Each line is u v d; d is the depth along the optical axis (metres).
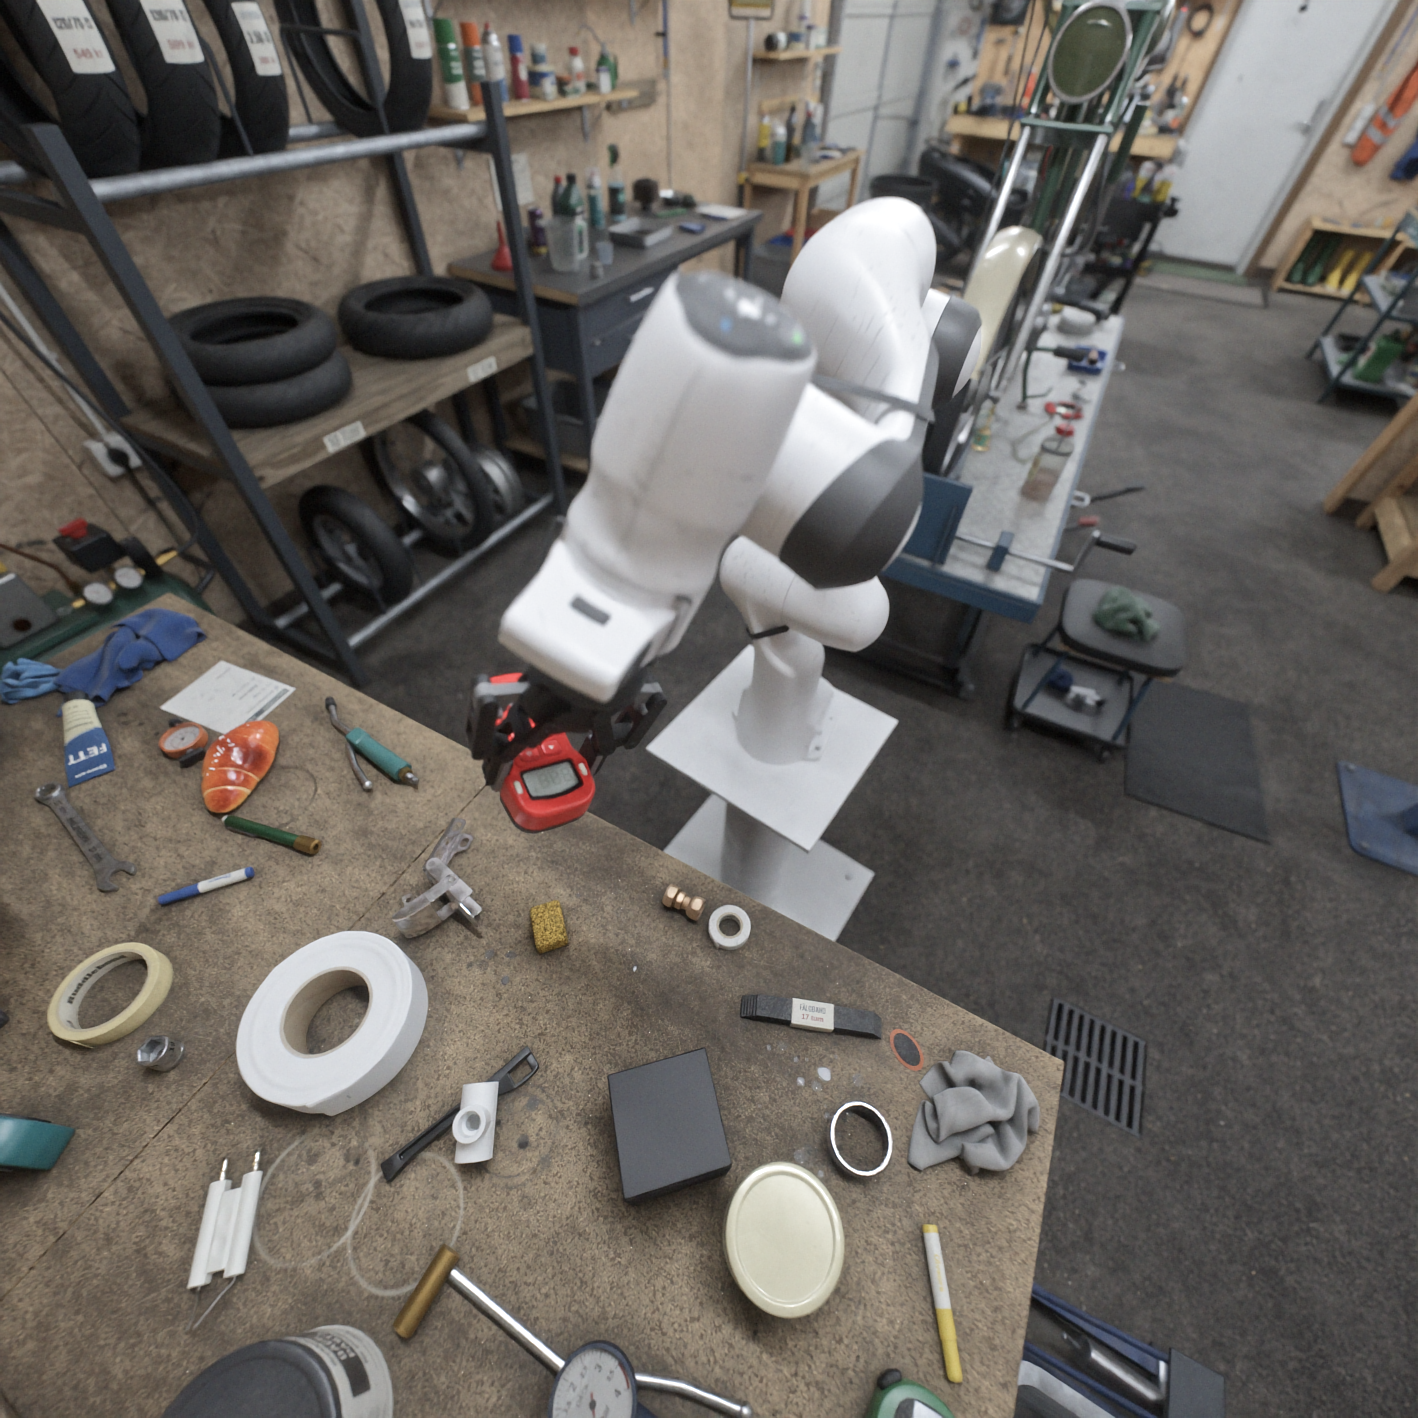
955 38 5.582
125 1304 0.505
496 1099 0.584
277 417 1.600
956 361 0.612
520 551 2.630
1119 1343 1.121
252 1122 0.587
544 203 2.603
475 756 0.415
